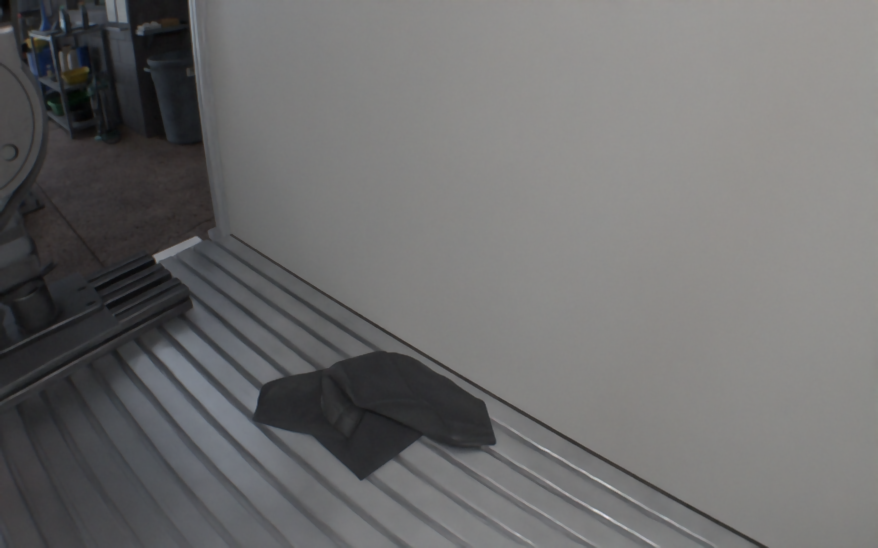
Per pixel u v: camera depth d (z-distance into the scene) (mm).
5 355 531
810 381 360
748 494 443
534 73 411
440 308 623
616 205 418
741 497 450
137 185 2993
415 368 632
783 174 316
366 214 634
